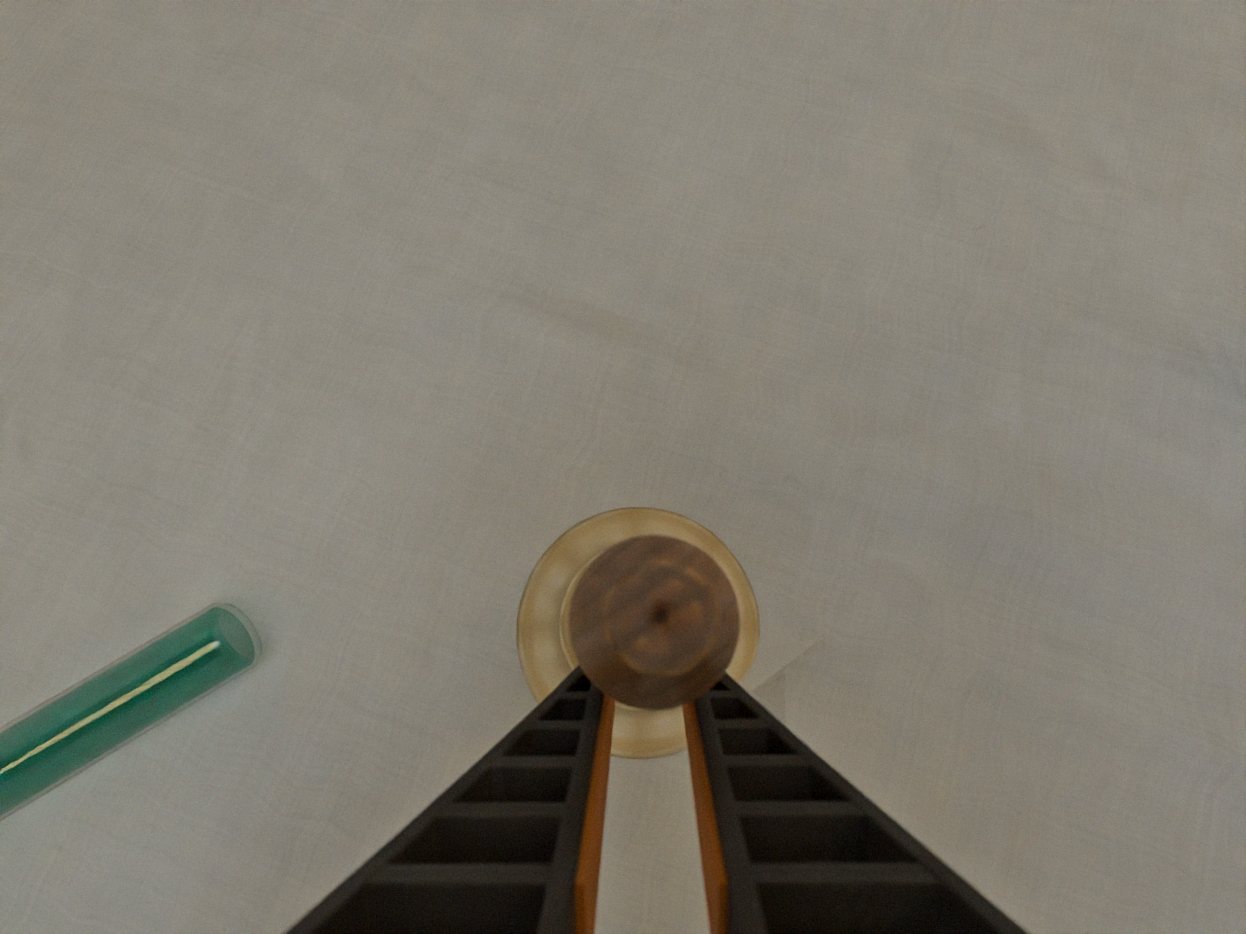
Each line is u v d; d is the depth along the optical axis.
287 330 0.257
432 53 0.292
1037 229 0.269
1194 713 0.216
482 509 0.238
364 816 0.212
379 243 0.267
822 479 0.235
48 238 0.267
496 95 0.286
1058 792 0.214
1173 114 0.284
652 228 0.269
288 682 0.223
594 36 0.294
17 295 0.260
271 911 0.205
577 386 0.246
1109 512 0.233
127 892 0.206
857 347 0.255
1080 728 0.216
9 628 0.227
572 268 0.264
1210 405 0.248
